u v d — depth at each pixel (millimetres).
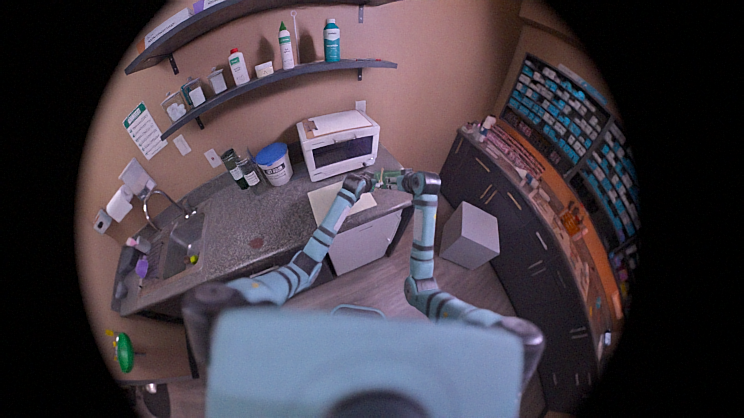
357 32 469
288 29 361
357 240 978
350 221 694
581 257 541
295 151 896
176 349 681
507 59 646
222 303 142
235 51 288
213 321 118
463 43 565
